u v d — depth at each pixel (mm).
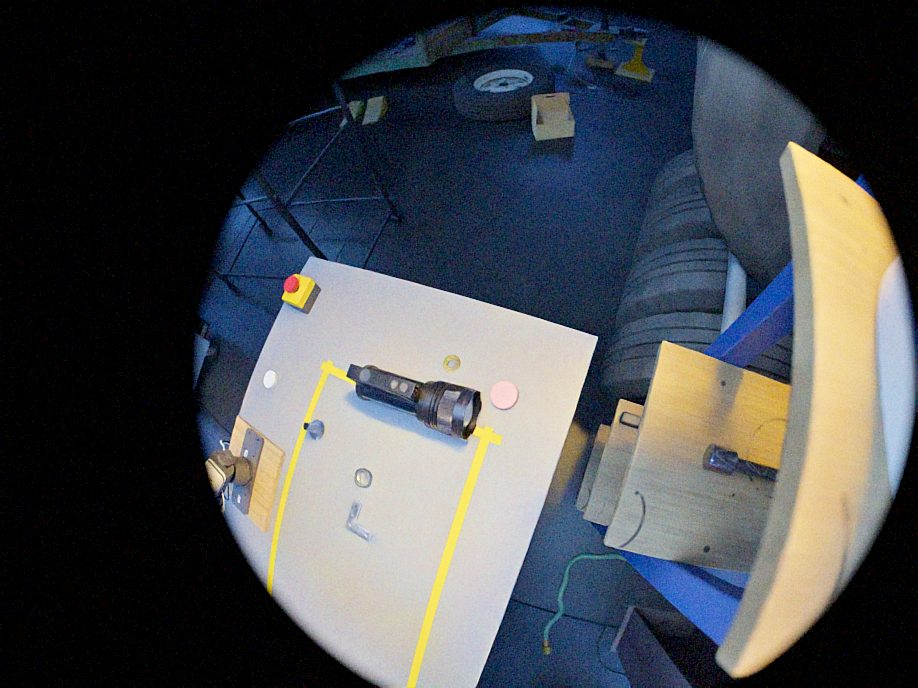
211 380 1386
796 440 105
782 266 456
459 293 1527
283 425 617
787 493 99
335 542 550
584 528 1241
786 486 101
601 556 1189
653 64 2321
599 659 1059
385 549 553
